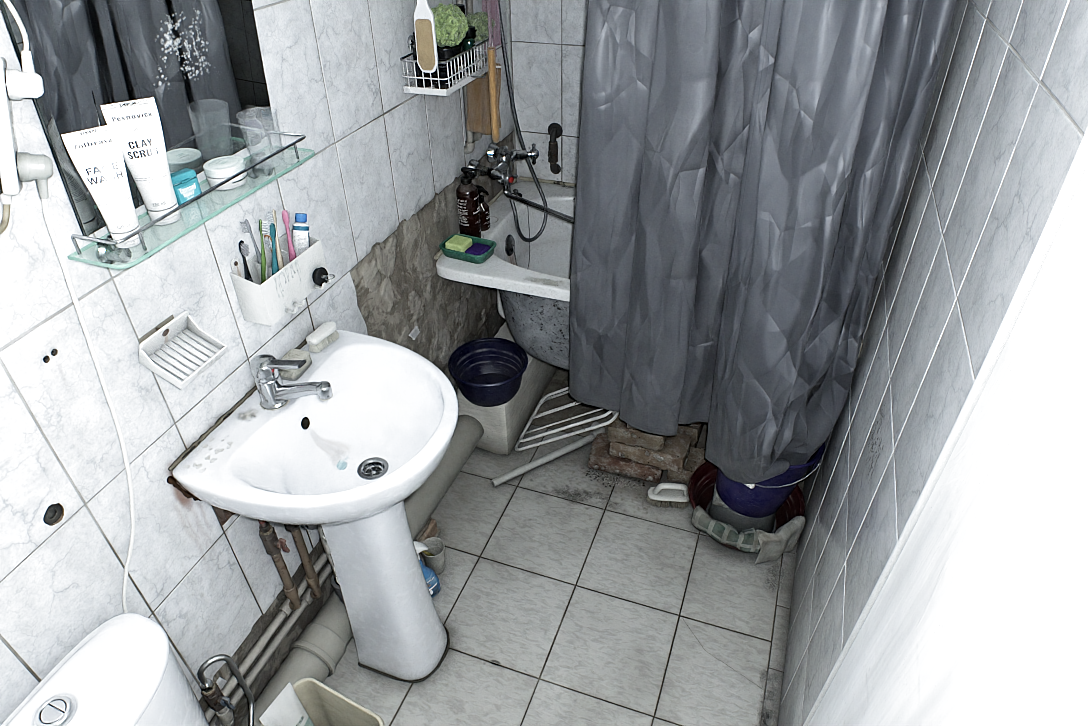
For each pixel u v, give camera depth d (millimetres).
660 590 1975
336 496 1180
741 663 1790
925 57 1245
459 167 2107
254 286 1281
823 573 1542
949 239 1070
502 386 2174
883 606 1015
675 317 1720
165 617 1293
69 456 1035
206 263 1230
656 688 1741
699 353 1828
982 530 710
